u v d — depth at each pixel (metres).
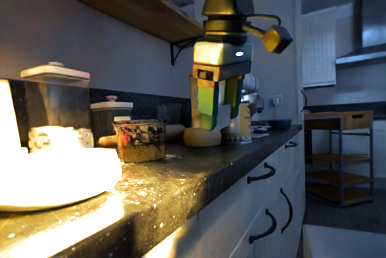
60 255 0.119
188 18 0.964
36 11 0.667
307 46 3.194
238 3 0.276
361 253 0.164
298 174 1.540
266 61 1.613
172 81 1.261
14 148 0.465
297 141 1.529
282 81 1.568
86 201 0.195
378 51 2.734
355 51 2.938
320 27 3.098
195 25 1.022
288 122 1.185
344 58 2.882
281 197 0.851
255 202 0.526
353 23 3.209
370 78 3.150
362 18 3.008
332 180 2.360
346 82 3.293
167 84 1.220
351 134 2.553
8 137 0.463
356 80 3.231
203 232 0.298
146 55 1.077
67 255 0.121
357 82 3.227
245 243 0.456
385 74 3.068
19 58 0.627
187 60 1.405
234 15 0.285
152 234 0.180
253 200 0.511
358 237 0.184
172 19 0.949
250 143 0.564
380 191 2.684
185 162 0.354
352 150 2.824
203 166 0.317
